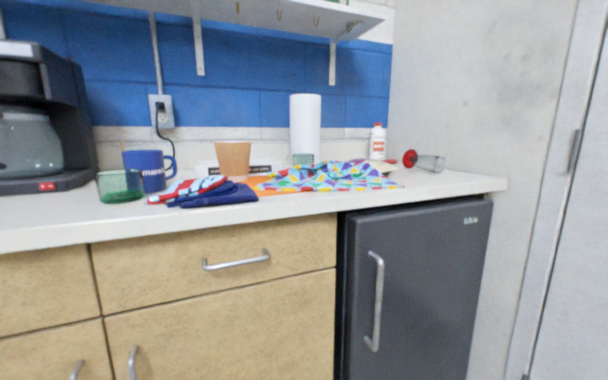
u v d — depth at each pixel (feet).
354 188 1.997
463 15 2.902
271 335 1.947
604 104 1.933
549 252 2.307
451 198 2.513
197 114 3.178
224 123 3.315
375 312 1.945
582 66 2.015
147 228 1.390
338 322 2.333
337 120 3.905
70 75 2.189
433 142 3.421
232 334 1.823
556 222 2.243
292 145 3.295
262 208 1.612
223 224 1.541
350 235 2.002
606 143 1.939
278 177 2.446
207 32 3.046
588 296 2.100
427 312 2.391
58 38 2.578
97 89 2.770
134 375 1.500
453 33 3.032
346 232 2.075
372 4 3.748
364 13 2.806
